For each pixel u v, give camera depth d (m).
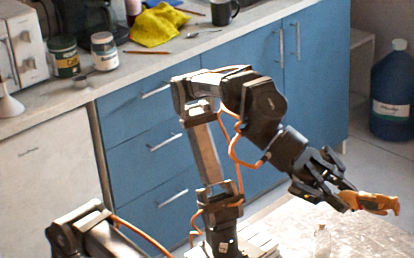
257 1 3.240
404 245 1.722
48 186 2.406
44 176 2.382
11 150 2.264
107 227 1.137
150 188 2.708
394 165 3.441
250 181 3.104
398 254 1.696
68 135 2.394
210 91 1.409
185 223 2.906
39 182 2.376
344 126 3.458
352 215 1.840
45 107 2.277
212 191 2.962
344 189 1.278
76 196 2.501
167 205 2.801
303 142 1.258
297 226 1.820
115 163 2.551
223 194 1.656
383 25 3.726
